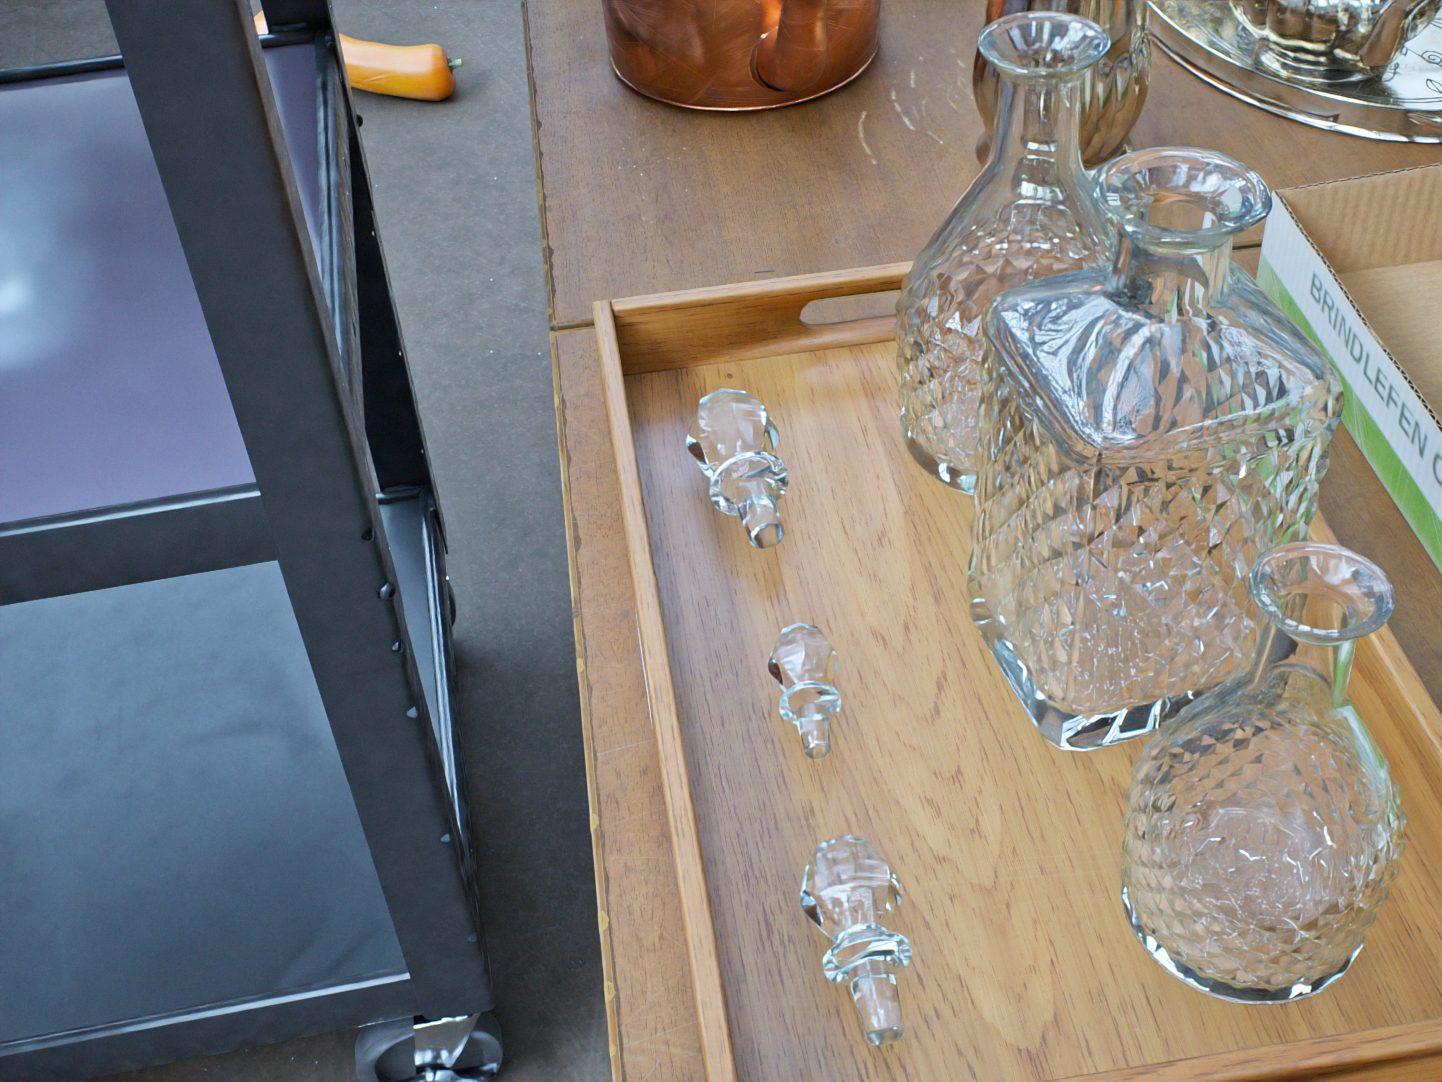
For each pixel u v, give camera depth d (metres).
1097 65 0.935
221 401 1.014
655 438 0.878
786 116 1.120
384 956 1.287
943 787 0.704
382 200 2.442
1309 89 1.102
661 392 0.906
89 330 1.075
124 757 1.446
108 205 1.184
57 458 0.983
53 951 1.307
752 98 1.110
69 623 1.568
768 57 1.067
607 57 1.193
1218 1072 0.557
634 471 0.792
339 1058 1.446
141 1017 1.252
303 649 1.527
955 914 0.659
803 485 0.845
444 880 1.190
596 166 1.088
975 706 0.735
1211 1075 0.557
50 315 1.089
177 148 0.793
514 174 2.474
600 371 0.932
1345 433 0.860
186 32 0.757
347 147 1.286
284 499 0.940
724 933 0.658
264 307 0.857
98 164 1.226
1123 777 0.702
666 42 1.096
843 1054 0.618
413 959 1.245
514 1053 1.441
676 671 0.759
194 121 0.785
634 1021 0.640
